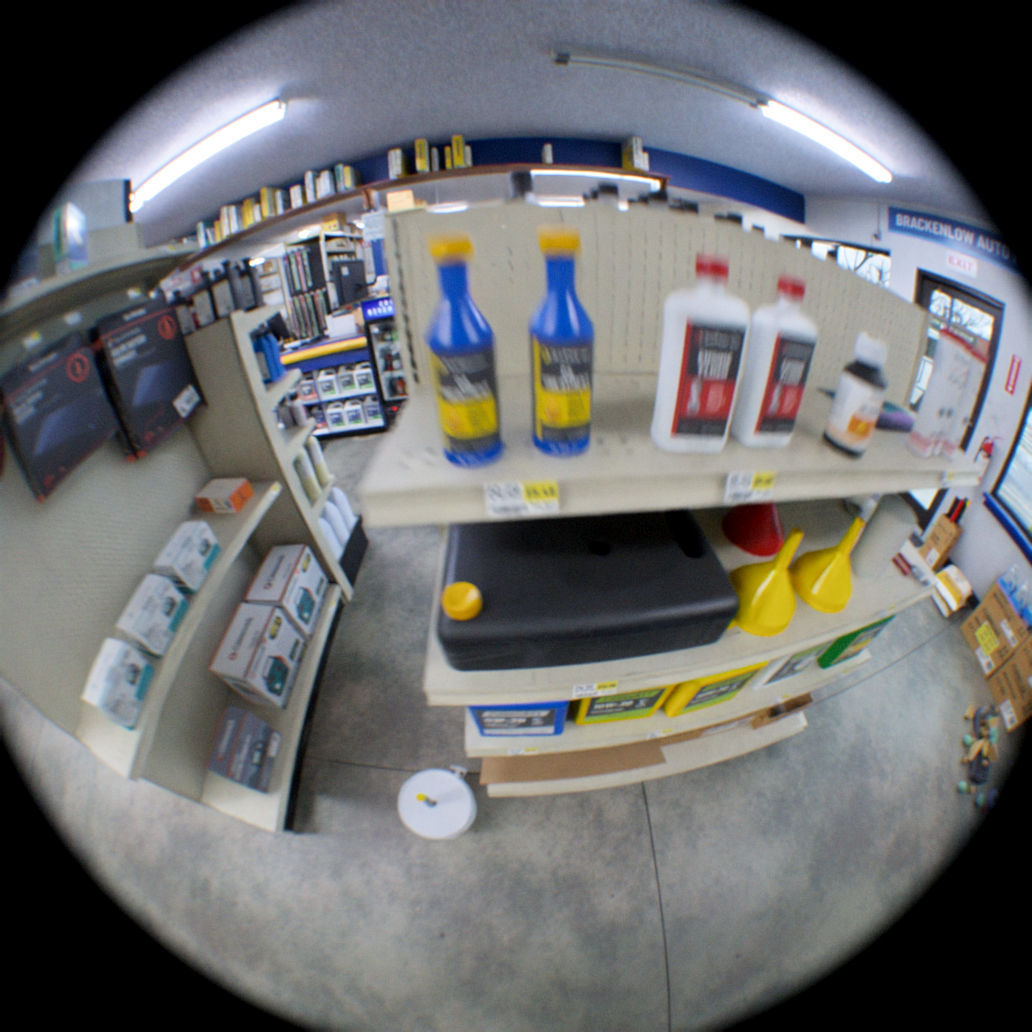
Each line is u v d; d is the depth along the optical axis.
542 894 0.732
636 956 0.478
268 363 1.204
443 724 1.277
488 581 0.480
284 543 1.508
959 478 0.339
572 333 0.275
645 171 2.203
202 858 0.595
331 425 3.226
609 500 0.341
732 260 0.427
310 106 0.871
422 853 0.855
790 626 0.491
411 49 0.596
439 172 2.101
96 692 0.369
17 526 0.278
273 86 0.532
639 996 0.320
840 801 0.724
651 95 1.058
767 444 0.353
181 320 0.896
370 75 0.750
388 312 2.486
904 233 1.085
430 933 0.594
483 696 0.486
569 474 0.328
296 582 1.354
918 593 0.482
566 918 0.648
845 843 0.562
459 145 1.876
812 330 0.265
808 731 1.028
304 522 1.450
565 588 0.464
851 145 0.649
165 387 0.797
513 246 0.433
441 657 0.513
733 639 0.493
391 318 2.529
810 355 0.282
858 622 0.486
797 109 0.625
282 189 2.040
